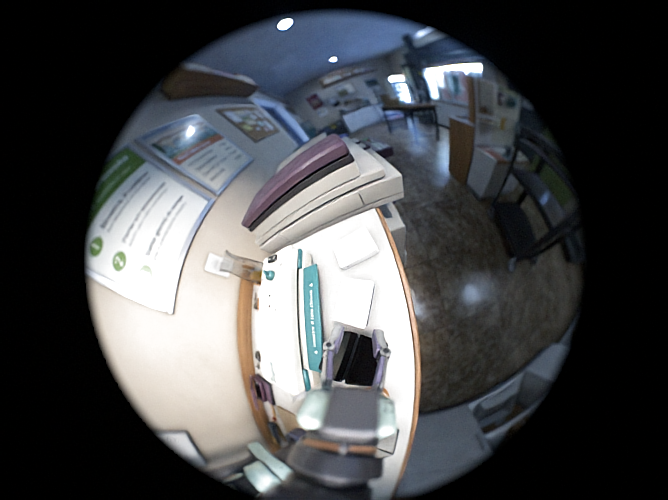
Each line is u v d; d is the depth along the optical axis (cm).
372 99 186.8
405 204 119.2
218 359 21.5
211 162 30.1
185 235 22.8
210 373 15.1
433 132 127.9
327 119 284.2
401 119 219.3
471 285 60.7
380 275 23.5
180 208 19.5
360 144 40.4
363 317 20.1
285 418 15.6
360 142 37.1
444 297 72.6
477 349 36.0
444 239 86.1
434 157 113.4
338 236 32.6
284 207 31.1
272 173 81.4
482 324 42.5
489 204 57.0
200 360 14.8
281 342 19.1
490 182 38.0
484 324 41.1
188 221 23.9
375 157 30.9
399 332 17.7
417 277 91.1
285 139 115.0
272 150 85.1
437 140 115.2
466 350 42.9
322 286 29.6
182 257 20.9
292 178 23.5
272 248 48.8
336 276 28.6
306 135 229.1
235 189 48.3
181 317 15.8
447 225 87.1
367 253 24.2
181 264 20.2
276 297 23.9
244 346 33.3
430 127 137.6
